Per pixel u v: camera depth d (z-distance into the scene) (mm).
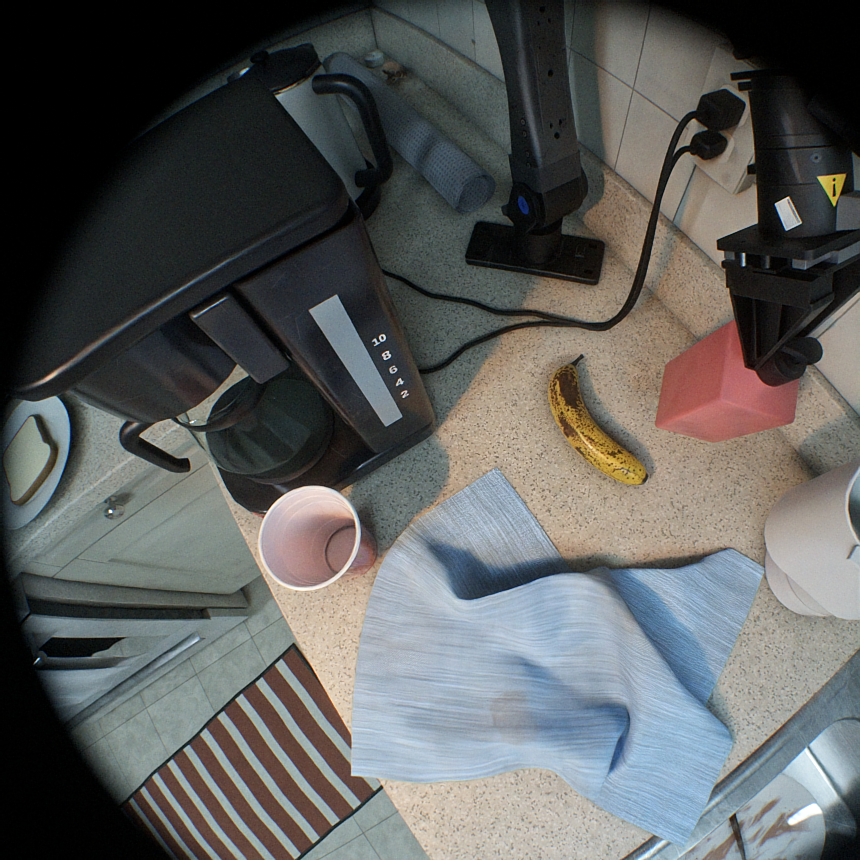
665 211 495
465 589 458
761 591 476
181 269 200
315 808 1183
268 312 245
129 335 199
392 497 512
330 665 460
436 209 635
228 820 1165
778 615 469
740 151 342
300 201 210
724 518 500
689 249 487
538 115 395
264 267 411
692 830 403
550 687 443
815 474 514
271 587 484
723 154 357
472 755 416
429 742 425
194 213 211
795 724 432
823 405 447
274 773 1210
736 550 490
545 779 427
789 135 213
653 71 383
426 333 573
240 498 476
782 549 332
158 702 1266
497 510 504
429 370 548
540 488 513
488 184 604
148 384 253
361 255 251
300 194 212
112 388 240
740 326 318
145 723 1246
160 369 251
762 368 345
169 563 911
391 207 638
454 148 597
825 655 455
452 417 539
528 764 428
